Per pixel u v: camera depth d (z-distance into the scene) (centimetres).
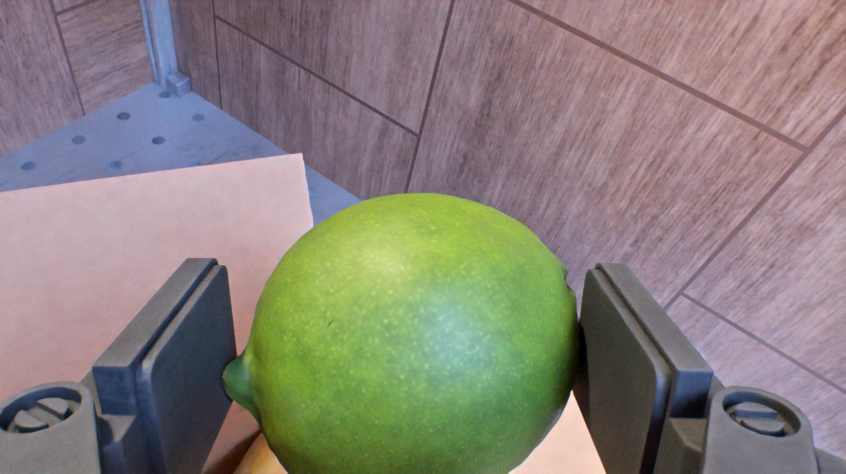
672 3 31.4
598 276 11.2
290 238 25.9
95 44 53.9
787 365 40.6
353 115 50.7
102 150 54.7
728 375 44.1
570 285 47.9
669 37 32.5
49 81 51.9
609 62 35.3
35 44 48.9
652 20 32.5
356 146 52.8
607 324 10.4
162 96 62.0
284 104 55.1
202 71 59.4
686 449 7.8
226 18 52.6
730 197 35.9
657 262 41.8
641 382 8.9
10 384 22.1
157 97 60.9
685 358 8.4
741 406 7.8
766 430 7.4
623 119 36.9
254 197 25.1
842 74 28.8
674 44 32.6
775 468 6.7
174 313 9.5
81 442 6.8
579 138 39.5
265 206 25.3
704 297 41.2
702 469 6.8
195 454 9.9
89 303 22.9
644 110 35.8
